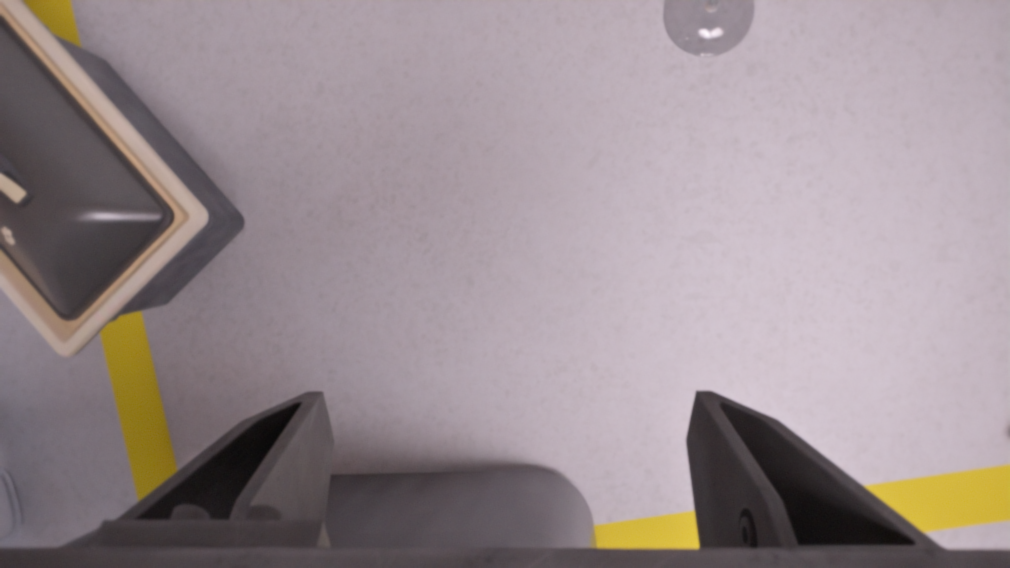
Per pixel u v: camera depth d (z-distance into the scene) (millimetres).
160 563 68
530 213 498
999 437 468
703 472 131
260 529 75
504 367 506
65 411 550
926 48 460
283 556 68
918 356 471
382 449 520
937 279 467
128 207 417
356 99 508
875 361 475
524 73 493
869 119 467
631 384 495
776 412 484
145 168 427
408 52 502
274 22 513
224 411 534
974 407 469
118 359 542
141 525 75
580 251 495
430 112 502
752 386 485
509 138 496
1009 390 465
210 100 522
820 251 475
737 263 482
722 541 119
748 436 128
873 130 467
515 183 498
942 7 458
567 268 496
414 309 512
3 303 551
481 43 495
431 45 500
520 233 499
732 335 485
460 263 506
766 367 484
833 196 472
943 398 471
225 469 123
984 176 460
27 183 408
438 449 515
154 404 540
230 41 517
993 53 456
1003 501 469
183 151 517
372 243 513
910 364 472
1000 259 462
